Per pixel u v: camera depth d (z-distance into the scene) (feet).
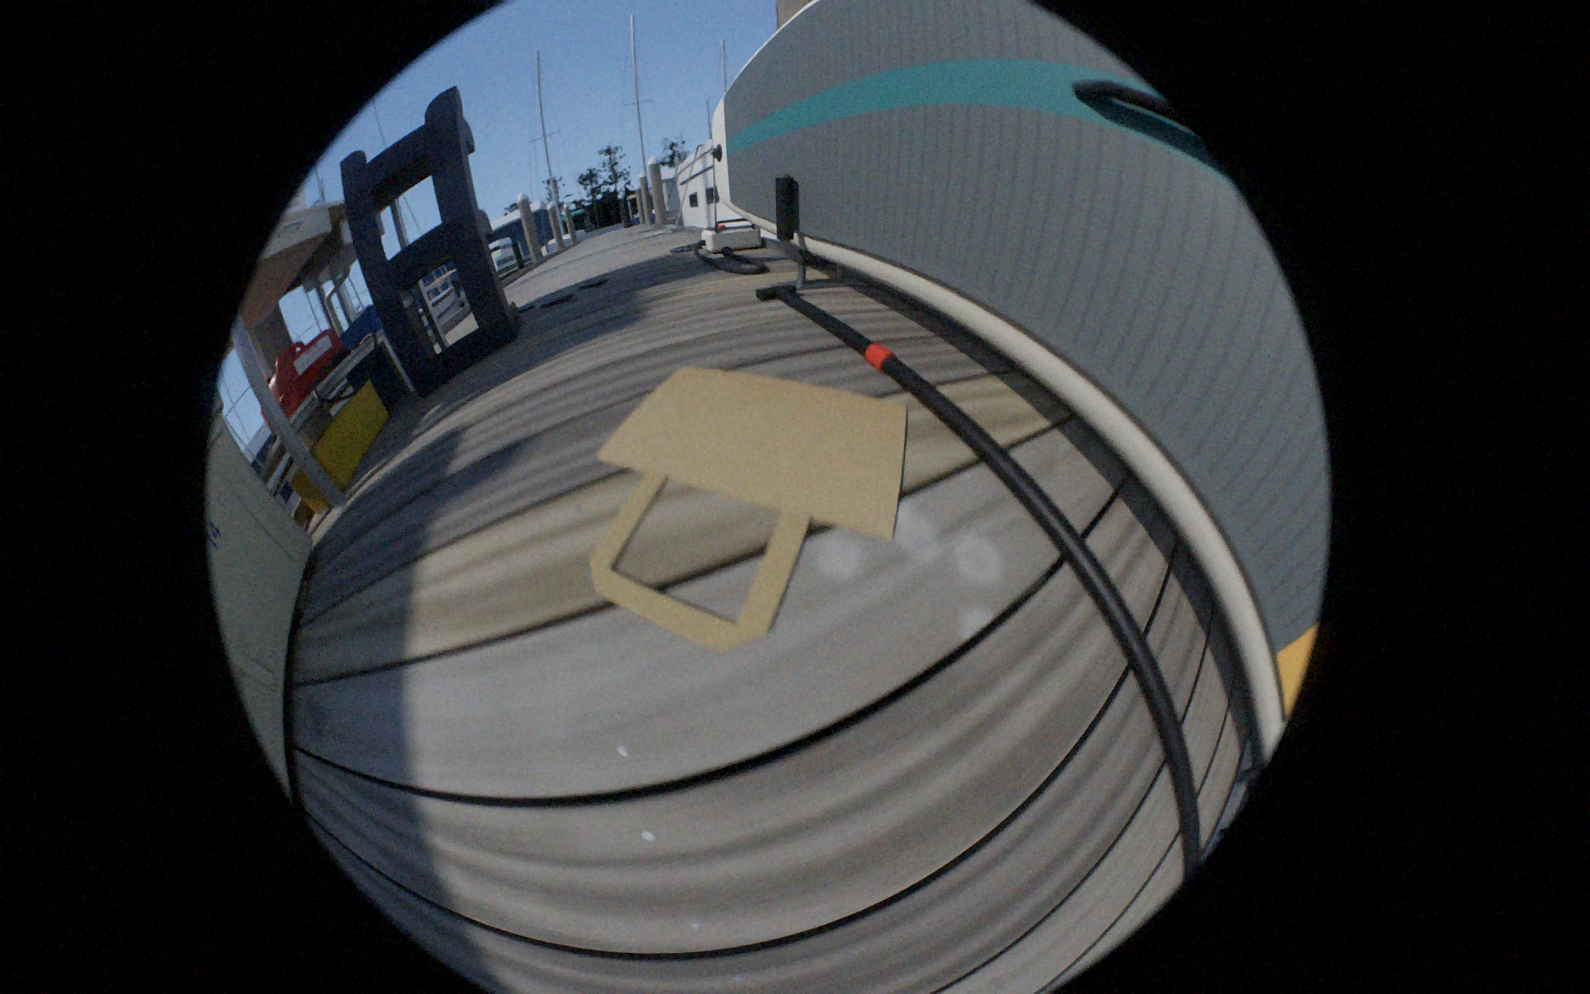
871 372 1.401
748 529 0.887
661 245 5.539
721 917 0.273
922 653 0.653
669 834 0.411
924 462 1.028
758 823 0.437
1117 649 0.533
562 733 0.536
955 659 0.673
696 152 6.407
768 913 0.284
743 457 1.038
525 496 0.999
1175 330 0.297
